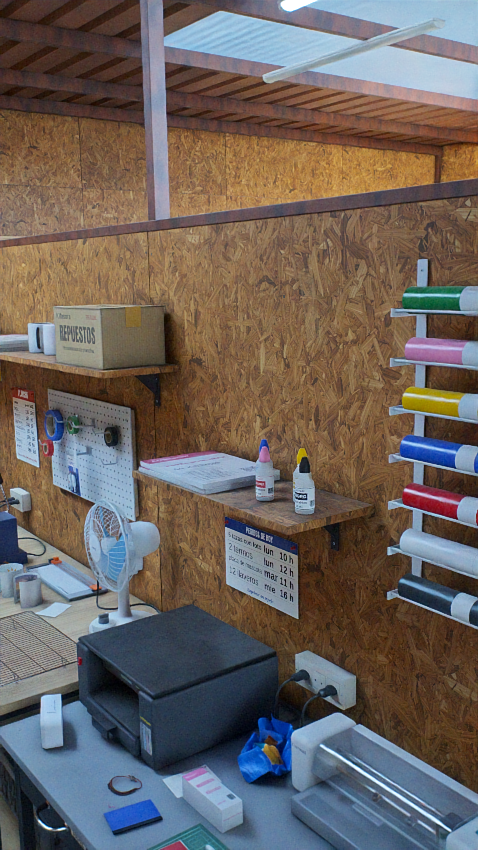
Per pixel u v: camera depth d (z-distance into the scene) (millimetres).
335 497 1796
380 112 6002
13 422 3391
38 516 3293
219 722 1872
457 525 1561
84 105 5529
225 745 1887
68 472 2944
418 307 1467
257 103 5576
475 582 1543
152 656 1937
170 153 6032
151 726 1769
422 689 1688
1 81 4549
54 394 2960
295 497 1676
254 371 2018
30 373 3179
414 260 1567
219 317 2110
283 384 1933
